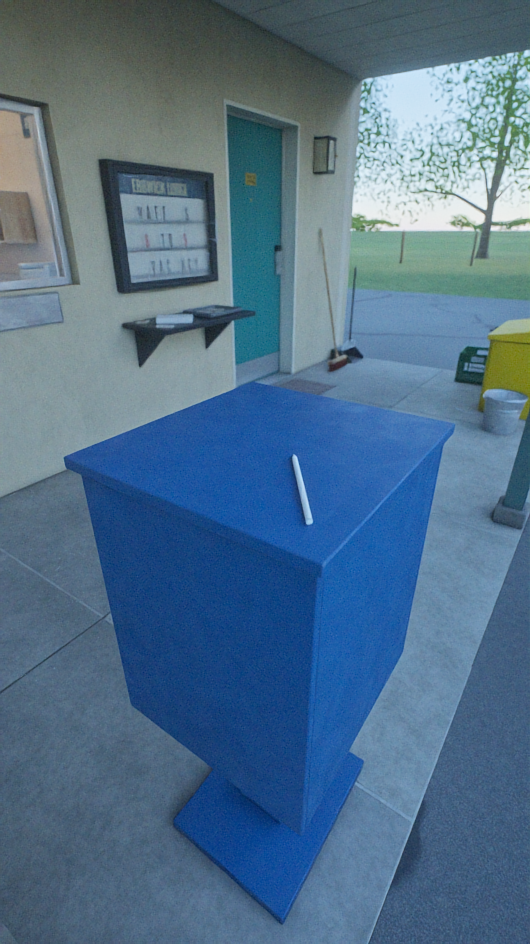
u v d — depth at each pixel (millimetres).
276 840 1082
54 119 2242
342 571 534
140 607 734
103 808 1170
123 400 3040
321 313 4838
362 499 561
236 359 4115
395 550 718
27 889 1026
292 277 4265
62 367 2625
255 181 3697
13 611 1774
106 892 1021
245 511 538
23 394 2484
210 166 3105
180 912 991
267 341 4426
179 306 3216
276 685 598
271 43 3253
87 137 2393
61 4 2135
